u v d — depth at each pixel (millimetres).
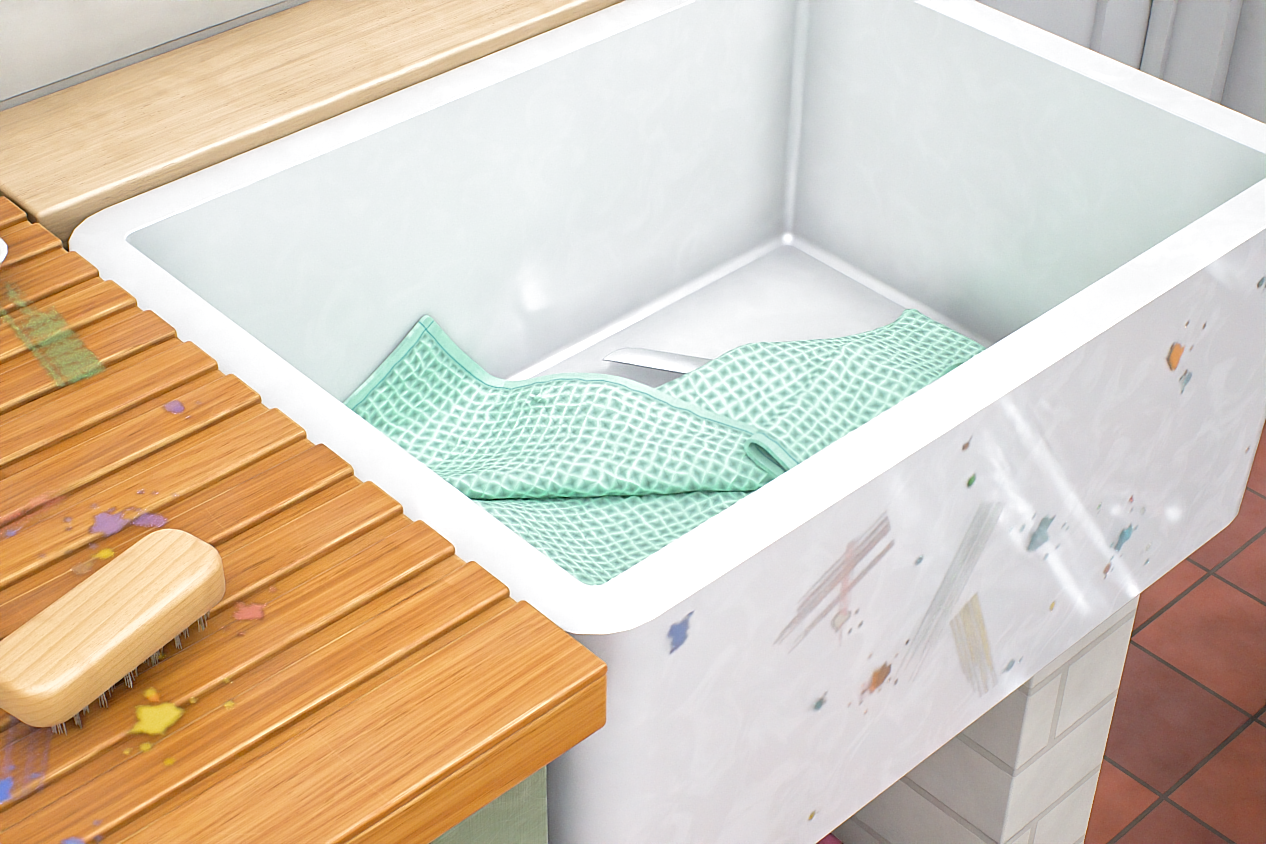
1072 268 1212
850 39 1273
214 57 1127
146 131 1059
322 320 1120
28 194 1007
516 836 803
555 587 794
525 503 1145
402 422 1199
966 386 904
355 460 856
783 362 1223
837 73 1294
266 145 1069
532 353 1261
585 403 1187
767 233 1378
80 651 699
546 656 748
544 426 1187
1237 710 1974
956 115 1232
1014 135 1204
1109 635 1308
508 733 720
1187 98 1124
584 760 821
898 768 1020
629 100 1217
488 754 718
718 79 1267
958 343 1257
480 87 1125
